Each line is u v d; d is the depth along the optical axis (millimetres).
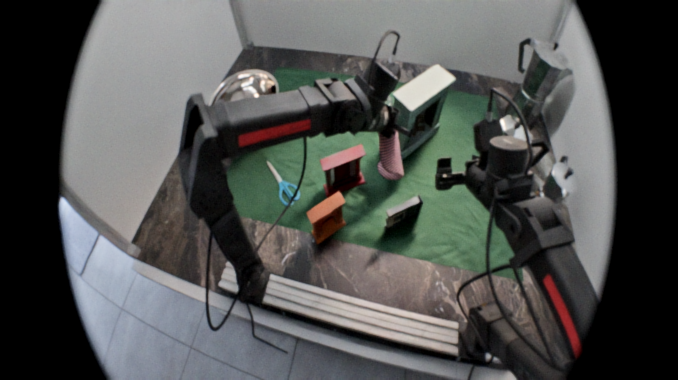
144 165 785
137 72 705
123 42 636
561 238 299
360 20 1055
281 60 1188
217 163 314
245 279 555
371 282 675
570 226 713
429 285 663
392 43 1093
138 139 748
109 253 1580
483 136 435
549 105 907
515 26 896
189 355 1277
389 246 720
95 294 1432
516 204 345
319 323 631
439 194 795
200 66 985
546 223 322
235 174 870
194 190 315
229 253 468
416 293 655
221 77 1132
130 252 712
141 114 746
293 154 902
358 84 459
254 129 339
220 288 682
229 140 322
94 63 554
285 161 888
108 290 1450
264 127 347
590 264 599
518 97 877
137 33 677
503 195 371
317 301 628
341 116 423
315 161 882
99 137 611
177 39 842
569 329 257
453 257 695
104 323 1342
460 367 565
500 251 693
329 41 1159
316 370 1238
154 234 770
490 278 354
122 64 648
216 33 1046
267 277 657
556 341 562
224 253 437
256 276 554
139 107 734
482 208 763
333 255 716
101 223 620
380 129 554
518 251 347
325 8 1053
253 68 1170
